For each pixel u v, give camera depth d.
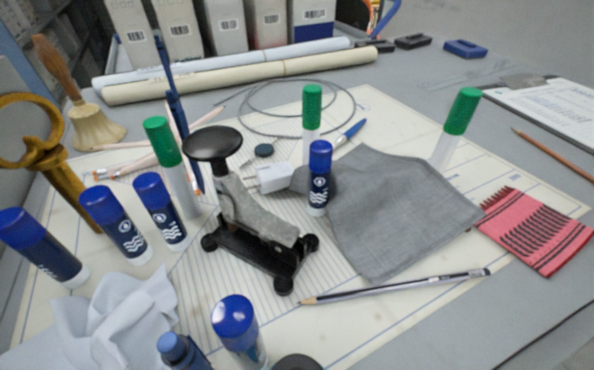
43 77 1.709
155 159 0.383
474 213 0.299
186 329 0.226
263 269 0.257
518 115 0.472
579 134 0.417
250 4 0.804
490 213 0.301
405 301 0.239
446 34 1.872
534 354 0.228
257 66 0.586
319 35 0.902
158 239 0.295
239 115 0.491
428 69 0.645
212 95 0.565
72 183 0.255
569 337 0.237
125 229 0.238
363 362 0.206
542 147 0.395
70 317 0.214
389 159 0.375
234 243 0.274
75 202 0.265
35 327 0.230
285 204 0.329
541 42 1.412
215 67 0.609
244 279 0.258
